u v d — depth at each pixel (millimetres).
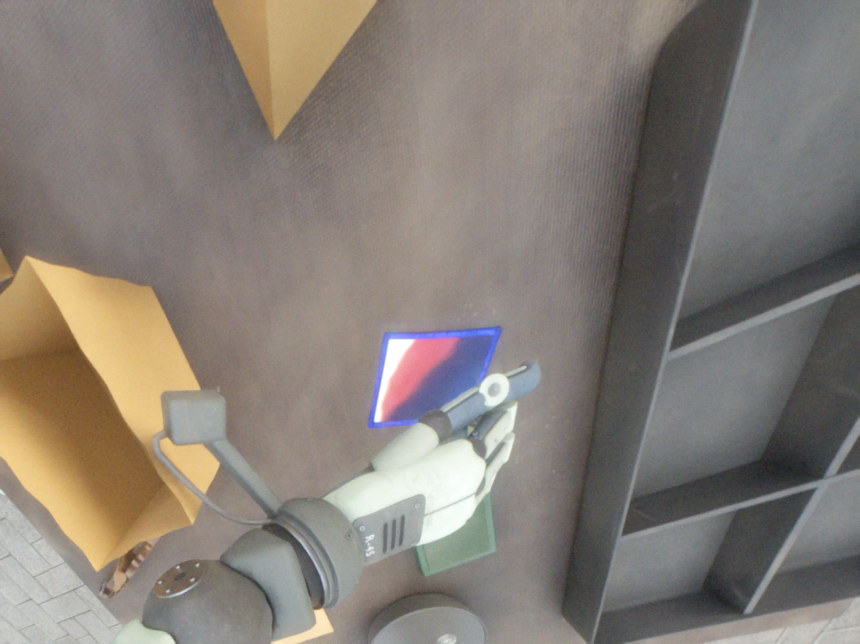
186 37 182
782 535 281
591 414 274
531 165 199
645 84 179
